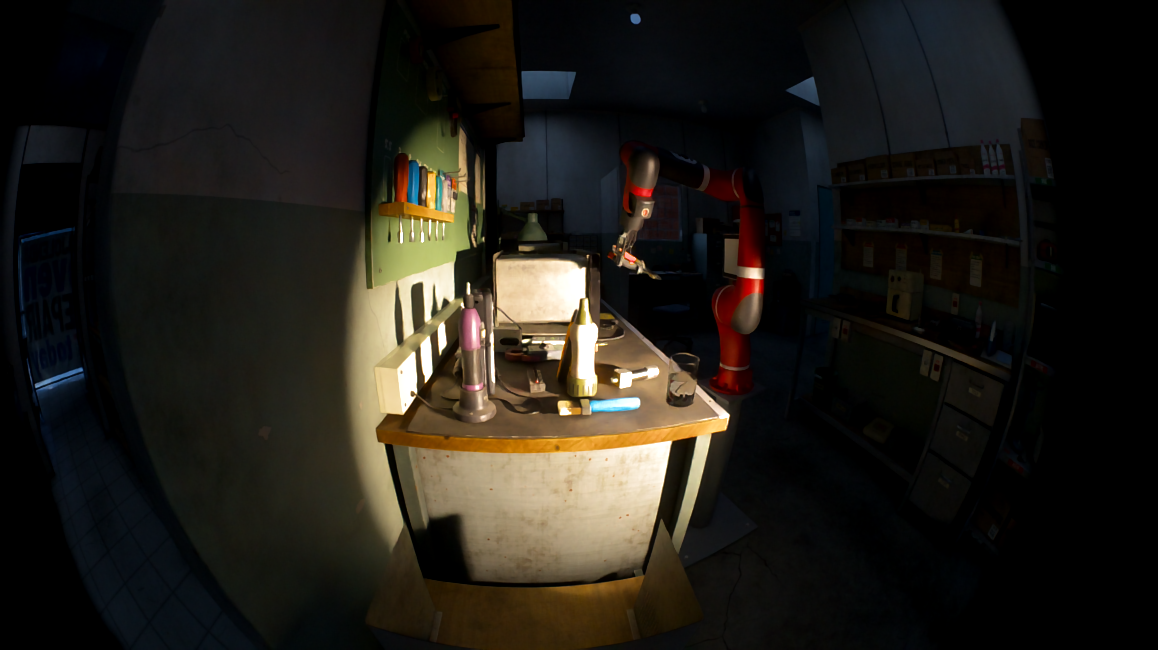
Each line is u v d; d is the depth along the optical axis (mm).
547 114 5543
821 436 1667
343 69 478
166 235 159
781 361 3261
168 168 149
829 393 1785
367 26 528
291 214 392
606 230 5350
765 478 1496
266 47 260
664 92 4420
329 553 364
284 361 369
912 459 683
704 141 5571
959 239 550
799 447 1659
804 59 2354
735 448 1901
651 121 5546
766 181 4936
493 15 827
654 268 5799
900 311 1048
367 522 525
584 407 717
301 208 417
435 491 723
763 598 701
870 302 1537
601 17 2712
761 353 3632
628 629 475
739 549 1049
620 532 739
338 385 516
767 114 4329
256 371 305
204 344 216
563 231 5709
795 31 1951
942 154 553
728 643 563
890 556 369
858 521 759
